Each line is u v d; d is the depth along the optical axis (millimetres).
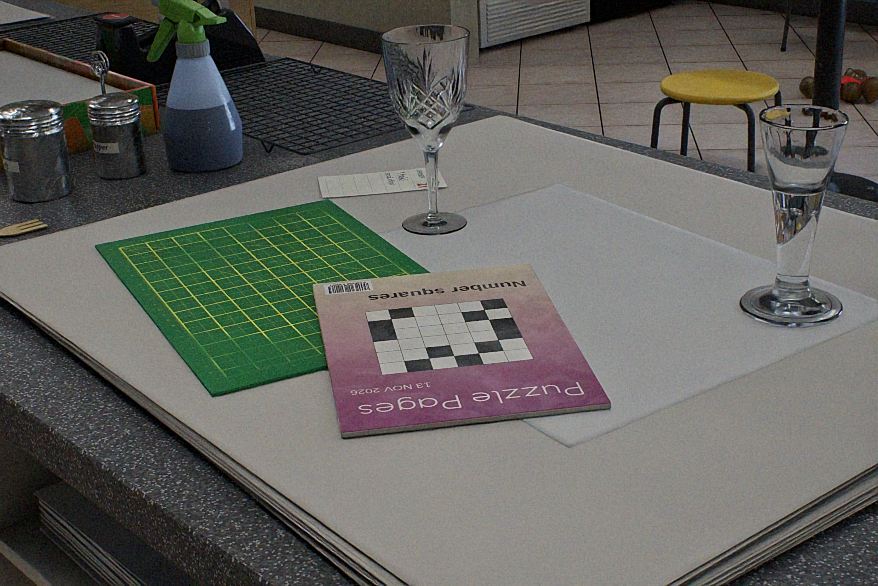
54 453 999
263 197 1404
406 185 1417
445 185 1409
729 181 1389
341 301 1117
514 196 1373
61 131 1470
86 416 1007
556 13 6040
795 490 839
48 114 1445
